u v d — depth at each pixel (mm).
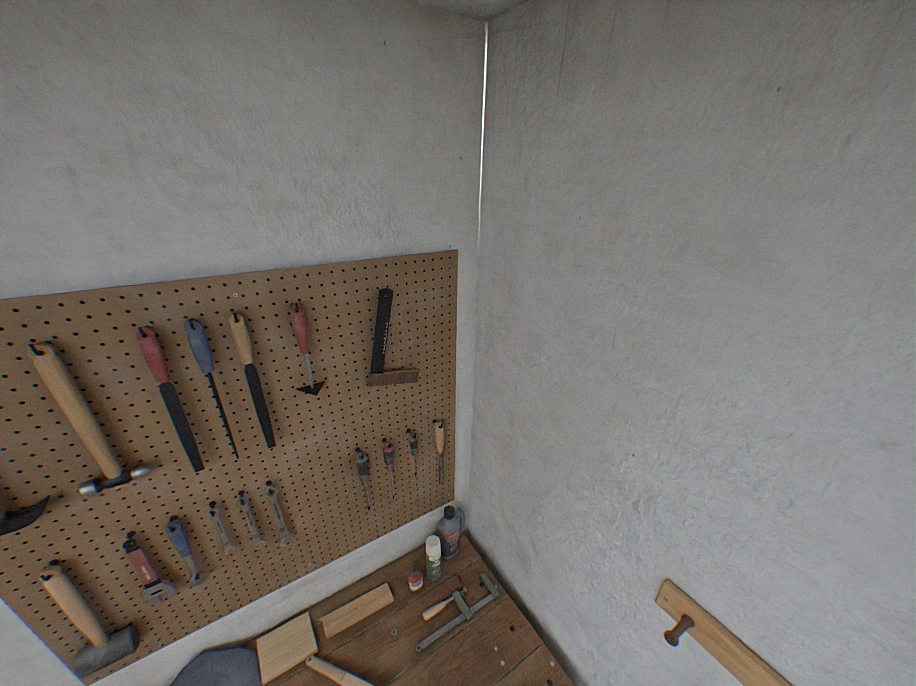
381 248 851
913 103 354
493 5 705
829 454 470
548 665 1051
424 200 862
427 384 1061
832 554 493
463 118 835
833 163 407
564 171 706
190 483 800
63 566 727
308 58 644
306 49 637
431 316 974
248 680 999
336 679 990
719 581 639
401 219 850
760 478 545
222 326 713
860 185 395
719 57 469
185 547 810
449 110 811
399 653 1073
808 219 435
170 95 570
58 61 500
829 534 491
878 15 359
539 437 967
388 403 1011
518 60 736
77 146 539
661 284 601
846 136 395
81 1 491
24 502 652
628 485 756
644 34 534
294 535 1014
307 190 723
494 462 1202
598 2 578
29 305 559
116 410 673
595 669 1005
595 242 686
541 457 981
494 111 824
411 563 1321
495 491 1243
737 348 530
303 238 752
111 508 733
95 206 573
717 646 650
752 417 535
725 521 604
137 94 551
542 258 807
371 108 727
